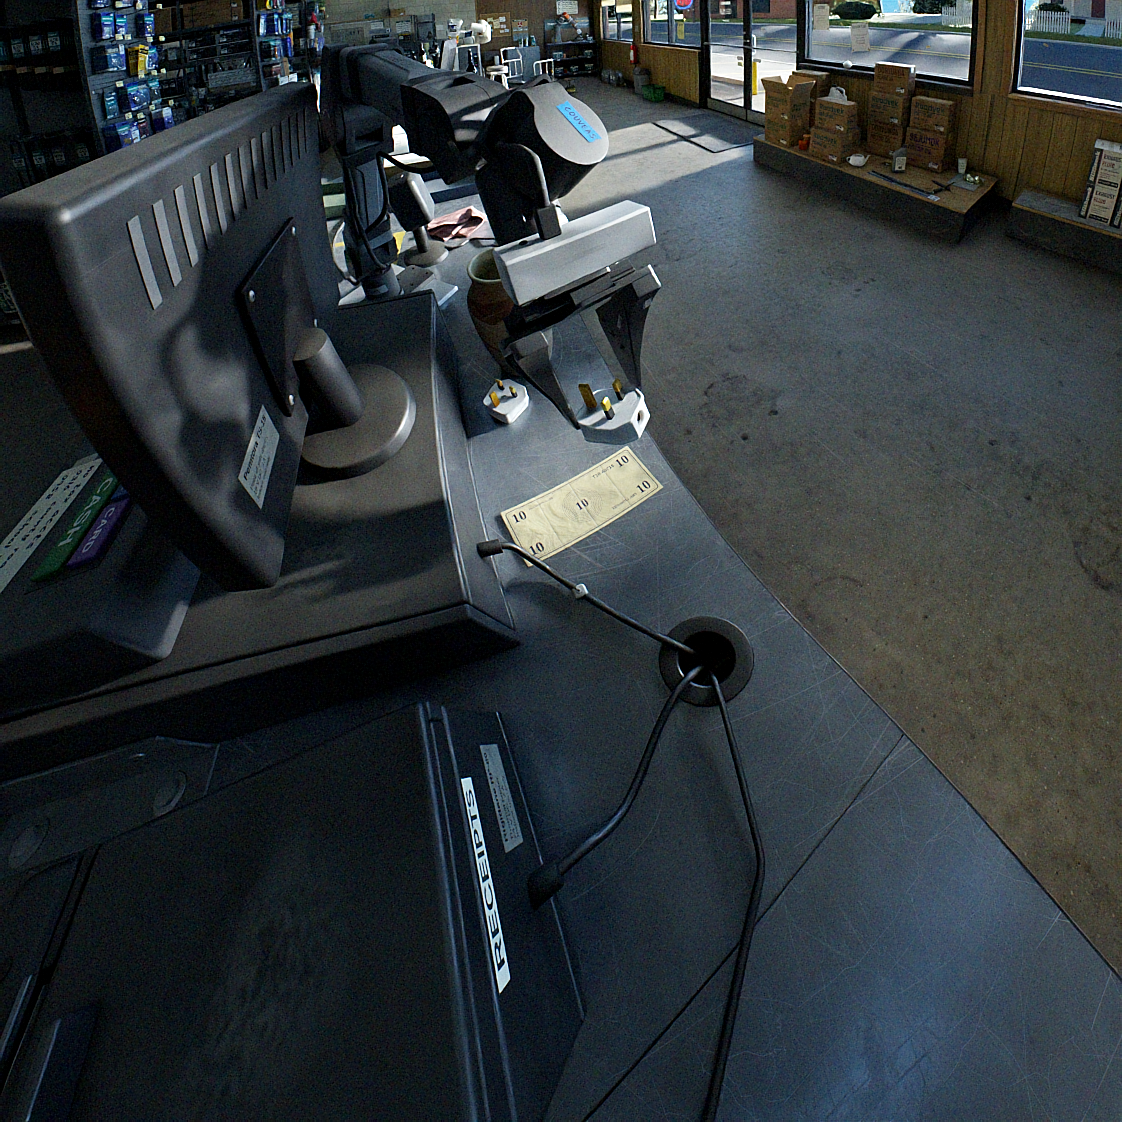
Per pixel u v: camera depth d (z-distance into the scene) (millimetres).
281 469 108
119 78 809
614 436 221
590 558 201
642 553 212
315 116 301
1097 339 1149
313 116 296
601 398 252
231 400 92
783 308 1819
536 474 283
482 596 120
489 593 130
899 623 403
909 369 1326
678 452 1053
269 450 105
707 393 1321
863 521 736
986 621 334
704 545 222
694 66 6150
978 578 454
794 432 1115
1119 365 960
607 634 133
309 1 3671
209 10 1940
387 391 245
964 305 1643
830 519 764
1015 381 1112
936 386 1207
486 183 260
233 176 148
